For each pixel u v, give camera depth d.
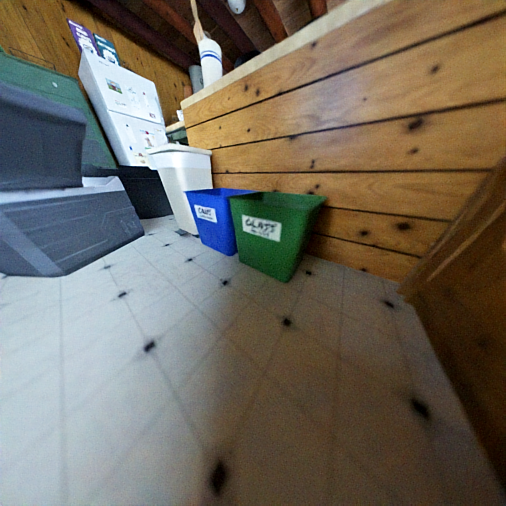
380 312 0.482
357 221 0.609
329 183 0.613
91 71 1.533
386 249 0.590
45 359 0.354
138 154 2.052
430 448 0.241
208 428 0.259
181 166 0.760
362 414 0.275
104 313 0.473
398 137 0.444
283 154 0.680
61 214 0.614
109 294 0.549
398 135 0.443
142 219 1.485
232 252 0.798
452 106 0.368
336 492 0.207
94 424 0.262
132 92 1.812
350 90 0.464
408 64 0.381
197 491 0.207
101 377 0.323
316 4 1.569
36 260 0.568
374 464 0.227
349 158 0.538
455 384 0.305
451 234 0.414
